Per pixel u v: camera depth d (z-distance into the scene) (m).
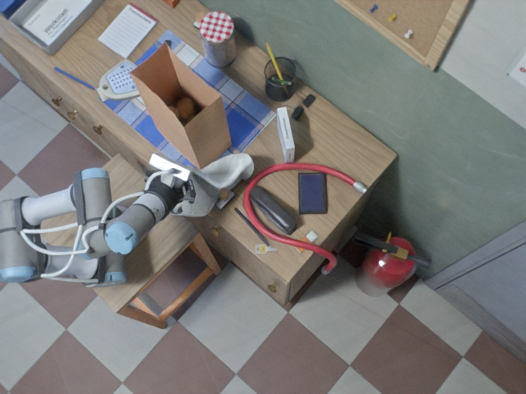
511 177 1.275
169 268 2.364
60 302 2.336
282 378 2.249
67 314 2.324
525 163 1.196
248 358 2.270
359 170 1.563
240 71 1.643
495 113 1.134
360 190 1.531
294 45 1.505
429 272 2.196
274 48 1.604
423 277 2.299
